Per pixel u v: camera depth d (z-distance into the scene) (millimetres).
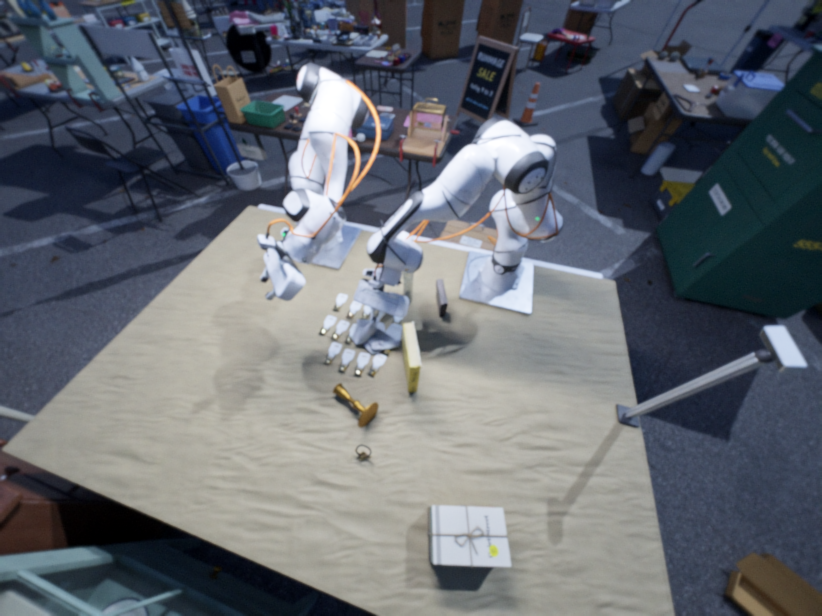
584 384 1012
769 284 1937
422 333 1130
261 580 1296
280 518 785
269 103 2351
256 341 1105
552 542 758
